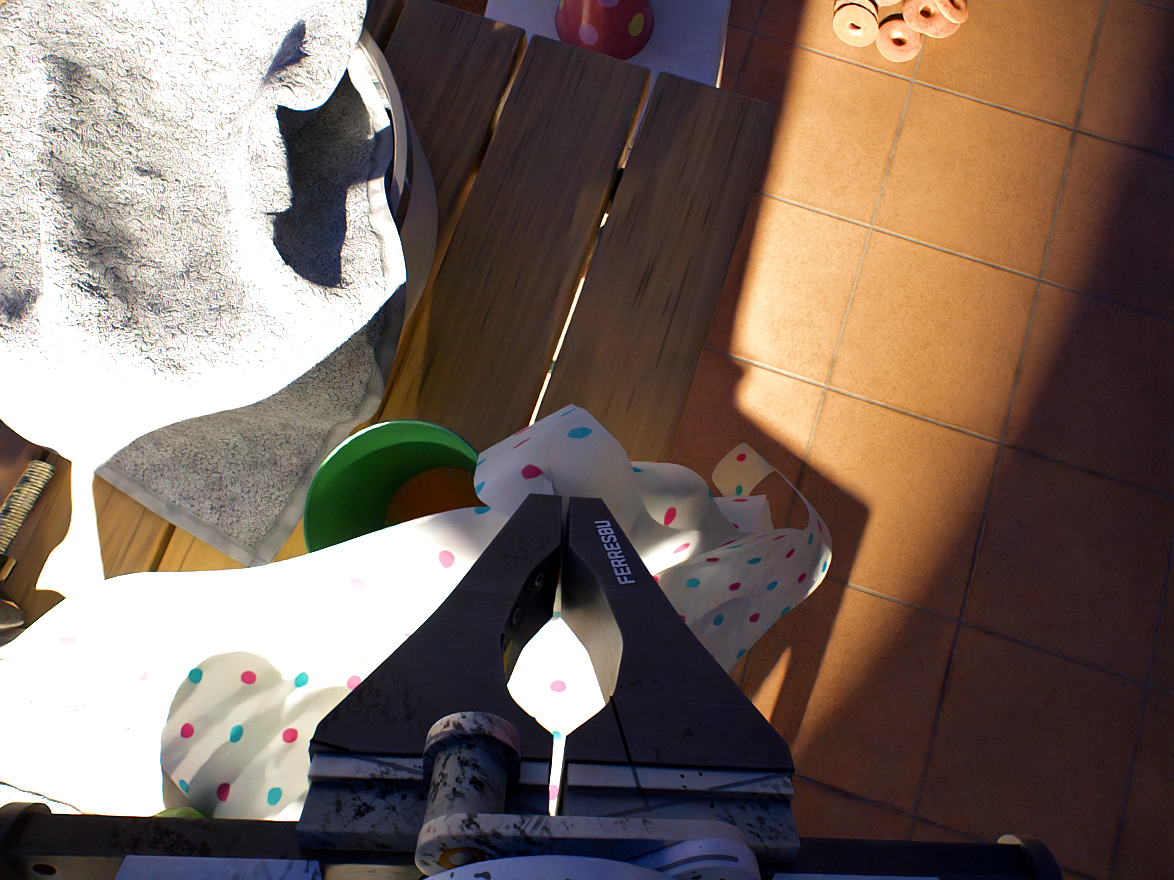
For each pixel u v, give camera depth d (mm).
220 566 368
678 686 138
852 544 1111
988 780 1053
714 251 403
